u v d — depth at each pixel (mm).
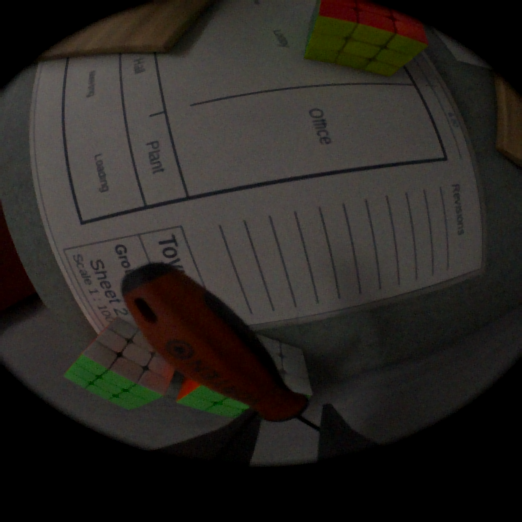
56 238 153
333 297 160
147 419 158
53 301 164
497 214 148
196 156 143
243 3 116
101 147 141
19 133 137
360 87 133
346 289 158
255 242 152
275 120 138
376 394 155
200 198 148
